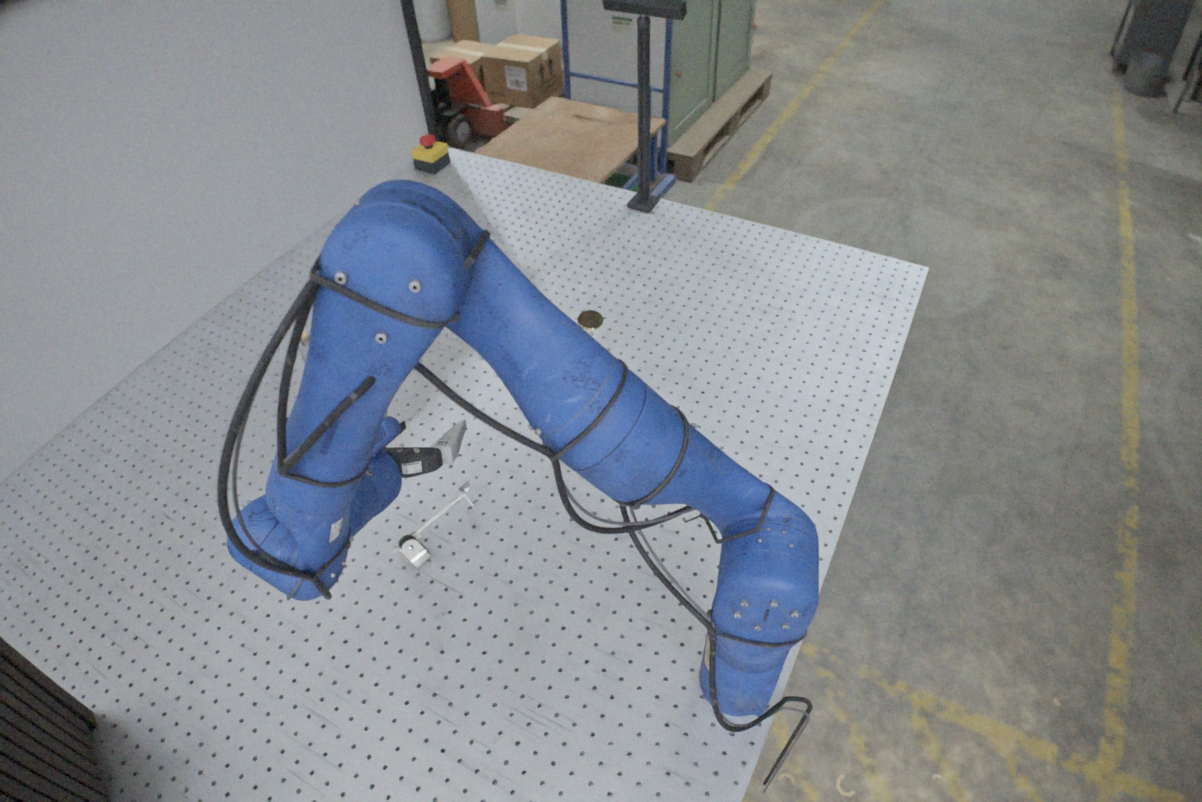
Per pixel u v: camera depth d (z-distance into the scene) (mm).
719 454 572
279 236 1474
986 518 2044
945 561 1951
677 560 961
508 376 515
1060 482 2123
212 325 1342
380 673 860
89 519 1025
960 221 3142
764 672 711
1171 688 1652
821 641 1803
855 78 4288
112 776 762
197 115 1201
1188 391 2376
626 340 1277
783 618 603
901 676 1729
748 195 3321
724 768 775
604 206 1595
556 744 798
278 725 813
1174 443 2213
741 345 1260
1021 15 5287
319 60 1402
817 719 1665
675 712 821
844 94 4115
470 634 894
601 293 1374
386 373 445
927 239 3044
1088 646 1751
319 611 919
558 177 1691
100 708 820
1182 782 1487
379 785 767
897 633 1810
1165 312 2684
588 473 522
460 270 428
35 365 1076
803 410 1147
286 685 849
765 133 3764
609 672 856
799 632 635
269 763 782
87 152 1042
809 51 4614
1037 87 4244
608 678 851
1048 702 1658
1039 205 3242
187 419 1168
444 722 817
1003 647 1766
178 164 1202
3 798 504
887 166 3498
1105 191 3343
